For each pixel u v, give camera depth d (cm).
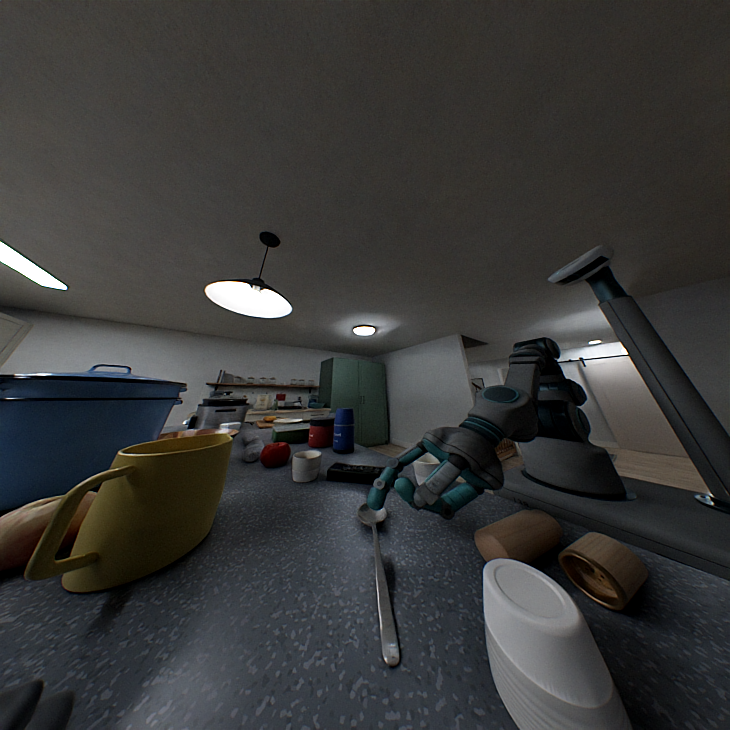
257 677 12.0
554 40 51.2
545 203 94.5
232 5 46.5
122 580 17.8
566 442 41.5
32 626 14.7
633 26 49.3
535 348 53.6
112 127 67.5
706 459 32.9
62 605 16.2
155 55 53.3
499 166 79.3
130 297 182.4
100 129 68.0
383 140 71.1
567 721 9.3
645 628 14.5
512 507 30.3
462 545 22.6
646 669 12.3
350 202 93.8
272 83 58.1
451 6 46.7
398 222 104.6
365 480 38.5
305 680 11.9
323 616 15.3
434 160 77.2
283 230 109.4
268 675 12.1
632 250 125.3
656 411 289.8
